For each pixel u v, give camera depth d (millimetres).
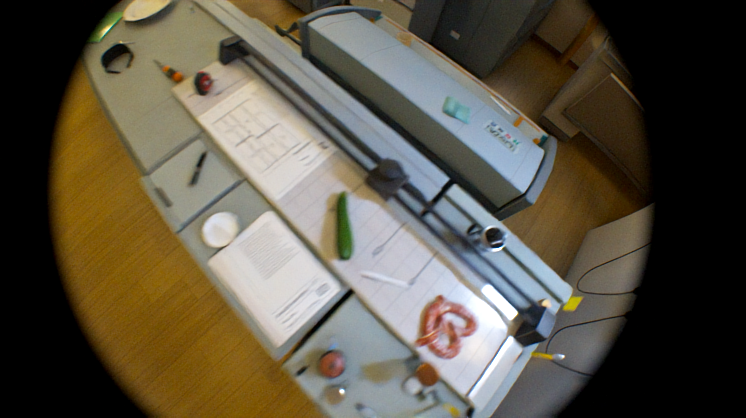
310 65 982
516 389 1380
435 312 661
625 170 1870
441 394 622
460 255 685
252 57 1009
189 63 979
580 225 2001
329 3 2655
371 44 1194
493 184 1029
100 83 920
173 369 1420
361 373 632
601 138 1896
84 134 1976
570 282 1725
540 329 611
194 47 1016
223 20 1065
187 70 964
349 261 716
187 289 1610
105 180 1838
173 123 868
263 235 738
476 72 2421
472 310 689
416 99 1063
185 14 1100
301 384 612
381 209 781
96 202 1766
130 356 1410
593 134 1940
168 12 1104
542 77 2655
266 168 804
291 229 760
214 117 861
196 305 1579
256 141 837
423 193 817
